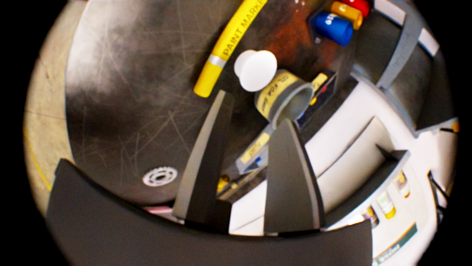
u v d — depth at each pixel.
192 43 0.095
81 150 0.075
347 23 0.094
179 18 0.071
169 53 0.090
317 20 0.125
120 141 0.114
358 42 0.401
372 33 0.331
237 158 0.359
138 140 0.132
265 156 0.417
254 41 0.127
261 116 0.264
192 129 0.179
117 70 0.068
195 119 0.169
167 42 0.081
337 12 0.110
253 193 0.714
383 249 0.188
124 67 0.071
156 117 0.129
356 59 0.423
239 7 0.081
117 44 0.054
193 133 0.186
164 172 0.204
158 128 0.141
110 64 0.060
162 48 0.083
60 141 0.361
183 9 0.066
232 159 0.344
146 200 0.244
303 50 0.178
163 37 0.076
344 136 0.483
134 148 0.135
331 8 0.112
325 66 0.260
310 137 0.560
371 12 0.284
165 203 0.320
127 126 0.110
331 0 0.098
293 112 0.233
